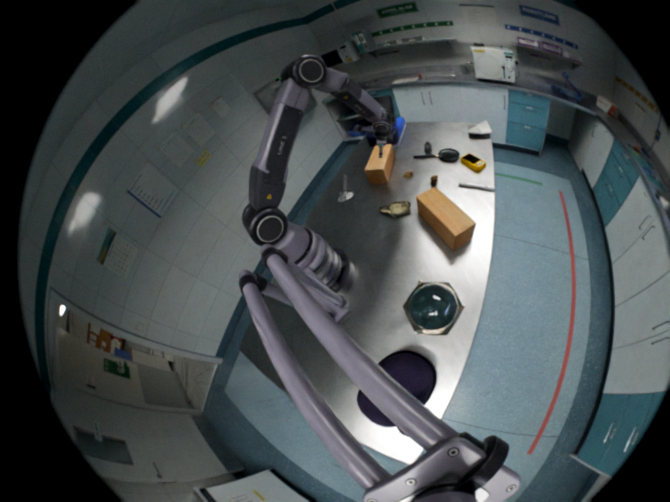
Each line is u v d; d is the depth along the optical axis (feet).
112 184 1.979
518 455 1.720
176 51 1.598
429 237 2.104
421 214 2.218
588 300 2.583
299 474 3.090
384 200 2.613
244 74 3.983
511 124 4.634
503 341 3.394
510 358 3.135
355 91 1.188
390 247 2.230
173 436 2.624
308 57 0.794
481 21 2.256
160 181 3.280
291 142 1.141
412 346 1.642
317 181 8.666
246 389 5.032
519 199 4.728
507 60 2.691
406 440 1.202
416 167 2.719
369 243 2.362
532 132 4.309
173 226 3.981
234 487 1.757
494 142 5.751
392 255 2.172
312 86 0.958
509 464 1.681
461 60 4.430
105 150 1.418
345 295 2.148
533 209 4.388
